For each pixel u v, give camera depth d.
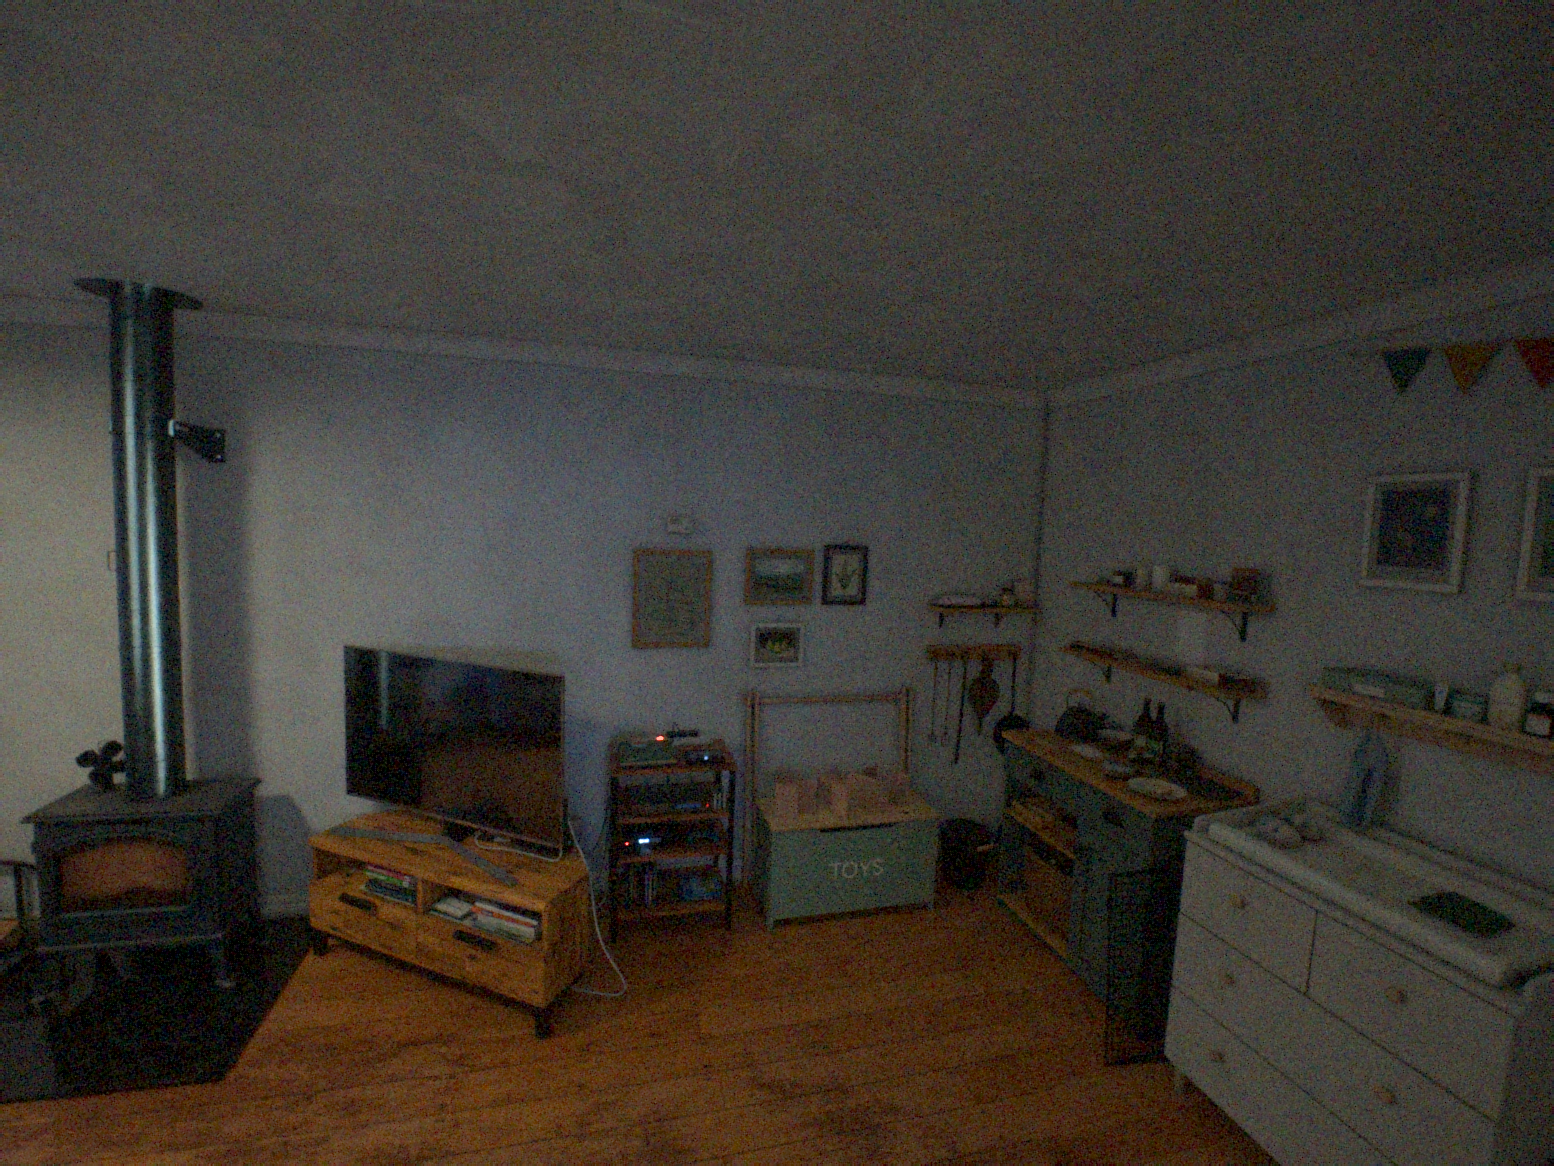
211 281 2.275
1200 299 2.121
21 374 2.551
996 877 3.597
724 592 3.331
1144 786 2.510
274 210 1.715
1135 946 2.330
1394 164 1.305
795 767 3.502
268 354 2.761
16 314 2.523
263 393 2.768
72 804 2.444
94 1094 1.997
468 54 1.108
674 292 2.270
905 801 3.313
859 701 3.561
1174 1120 2.093
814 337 2.755
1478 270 1.775
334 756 2.952
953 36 1.030
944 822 3.615
